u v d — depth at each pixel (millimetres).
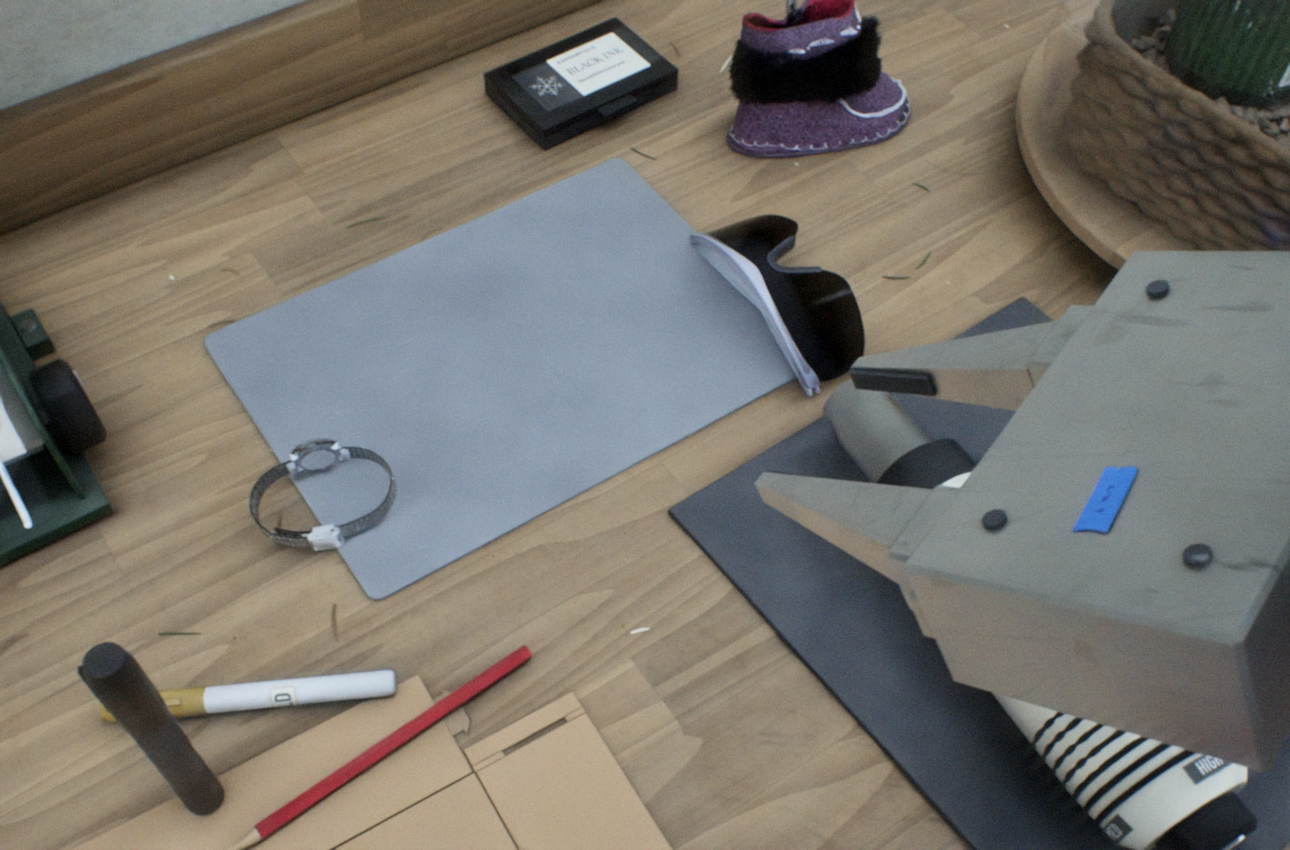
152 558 635
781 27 759
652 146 818
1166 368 318
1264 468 279
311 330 721
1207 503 280
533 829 552
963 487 320
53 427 667
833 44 761
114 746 577
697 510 649
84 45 732
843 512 360
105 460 670
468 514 648
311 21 783
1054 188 742
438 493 656
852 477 661
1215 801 503
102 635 610
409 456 670
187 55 755
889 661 599
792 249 764
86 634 610
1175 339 325
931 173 804
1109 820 518
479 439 677
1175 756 498
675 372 705
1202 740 282
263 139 819
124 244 763
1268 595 257
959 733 578
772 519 646
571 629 612
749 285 694
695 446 678
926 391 400
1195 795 496
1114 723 300
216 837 550
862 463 623
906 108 826
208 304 735
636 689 594
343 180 797
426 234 769
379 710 585
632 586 627
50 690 593
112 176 781
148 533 643
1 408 606
